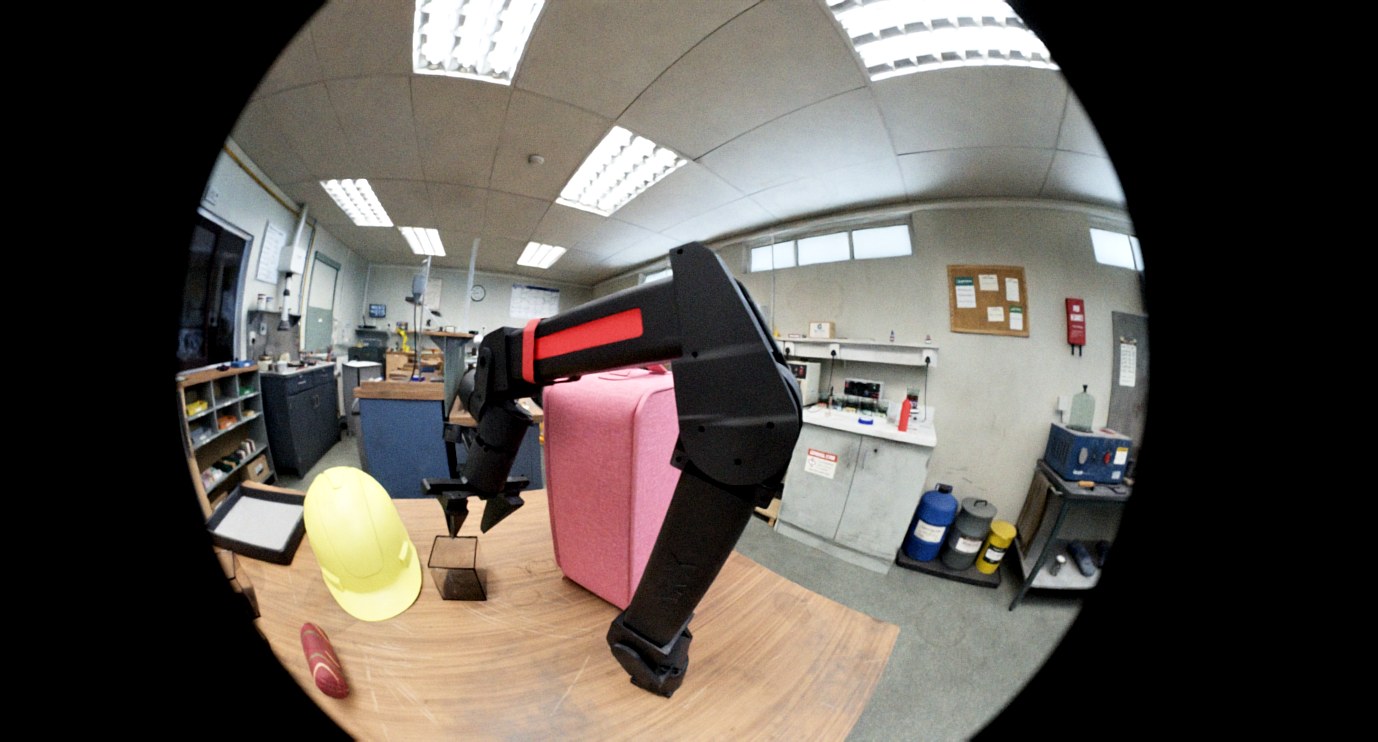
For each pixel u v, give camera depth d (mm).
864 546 1104
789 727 86
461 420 1273
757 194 1858
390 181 1205
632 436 274
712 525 138
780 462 107
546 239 3054
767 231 2398
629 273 4451
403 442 1050
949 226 1096
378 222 1800
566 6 408
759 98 909
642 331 160
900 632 520
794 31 470
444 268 3840
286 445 657
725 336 120
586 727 99
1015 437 704
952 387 1162
